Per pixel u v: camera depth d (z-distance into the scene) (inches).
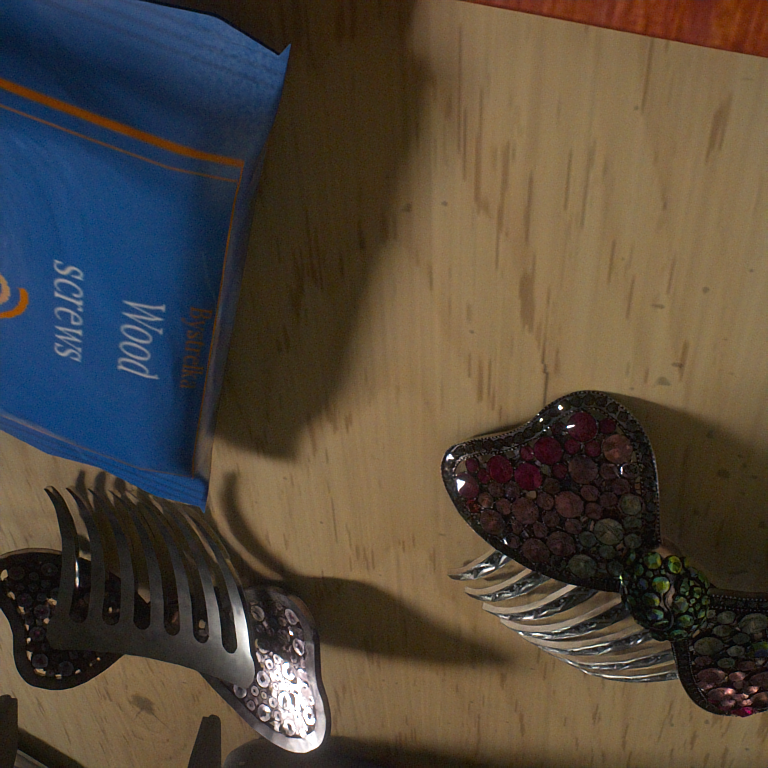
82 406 6.66
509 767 9.87
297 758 10.50
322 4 5.08
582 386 6.30
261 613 8.85
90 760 12.85
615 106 5.01
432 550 7.87
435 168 5.54
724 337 5.75
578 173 5.31
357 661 9.32
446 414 6.81
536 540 6.66
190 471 7.05
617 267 5.64
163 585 9.04
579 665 7.76
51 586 9.36
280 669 8.87
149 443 6.77
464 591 8.11
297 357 6.84
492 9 4.85
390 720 9.91
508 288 5.95
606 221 5.46
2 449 8.62
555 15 3.74
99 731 12.14
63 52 5.14
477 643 8.56
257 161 5.34
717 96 4.83
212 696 10.65
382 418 7.01
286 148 5.73
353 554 8.20
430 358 6.50
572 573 6.68
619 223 5.45
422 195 5.68
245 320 6.75
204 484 7.44
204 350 6.11
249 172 5.28
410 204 5.74
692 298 5.64
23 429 7.63
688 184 5.18
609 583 6.62
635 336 5.92
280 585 8.82
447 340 6.36
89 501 8.78
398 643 8.92
